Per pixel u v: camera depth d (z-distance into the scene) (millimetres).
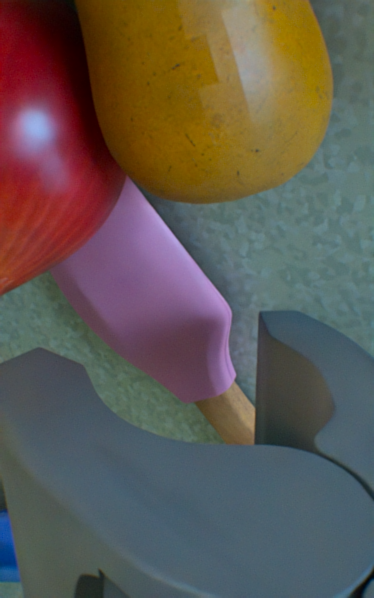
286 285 252
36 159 183
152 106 163
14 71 181
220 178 169
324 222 230
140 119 165
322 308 251
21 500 168
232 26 155
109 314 279
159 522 140
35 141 182
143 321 273
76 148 188
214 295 258
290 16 161
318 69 168
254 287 258
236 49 156
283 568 130
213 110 159
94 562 145
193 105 159
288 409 208
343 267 237
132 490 148
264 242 245
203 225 252
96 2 161
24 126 181
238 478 151
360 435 162
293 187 227
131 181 244
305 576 129
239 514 142
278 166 172
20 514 174
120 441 161
